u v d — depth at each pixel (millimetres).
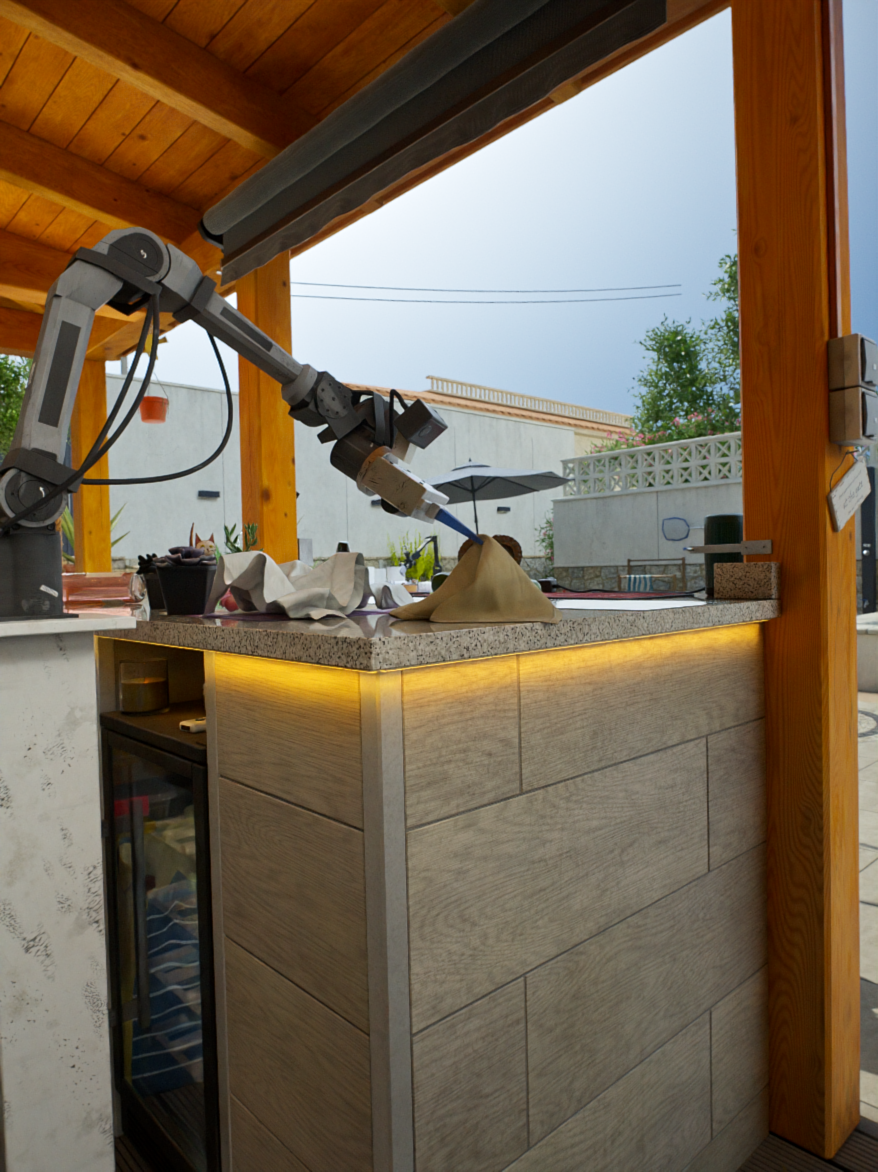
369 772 775
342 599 1090
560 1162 951
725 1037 1228
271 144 2290
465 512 14714
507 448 15505
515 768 897
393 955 772
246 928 978
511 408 24819
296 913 888
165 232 2903
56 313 793
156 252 839
